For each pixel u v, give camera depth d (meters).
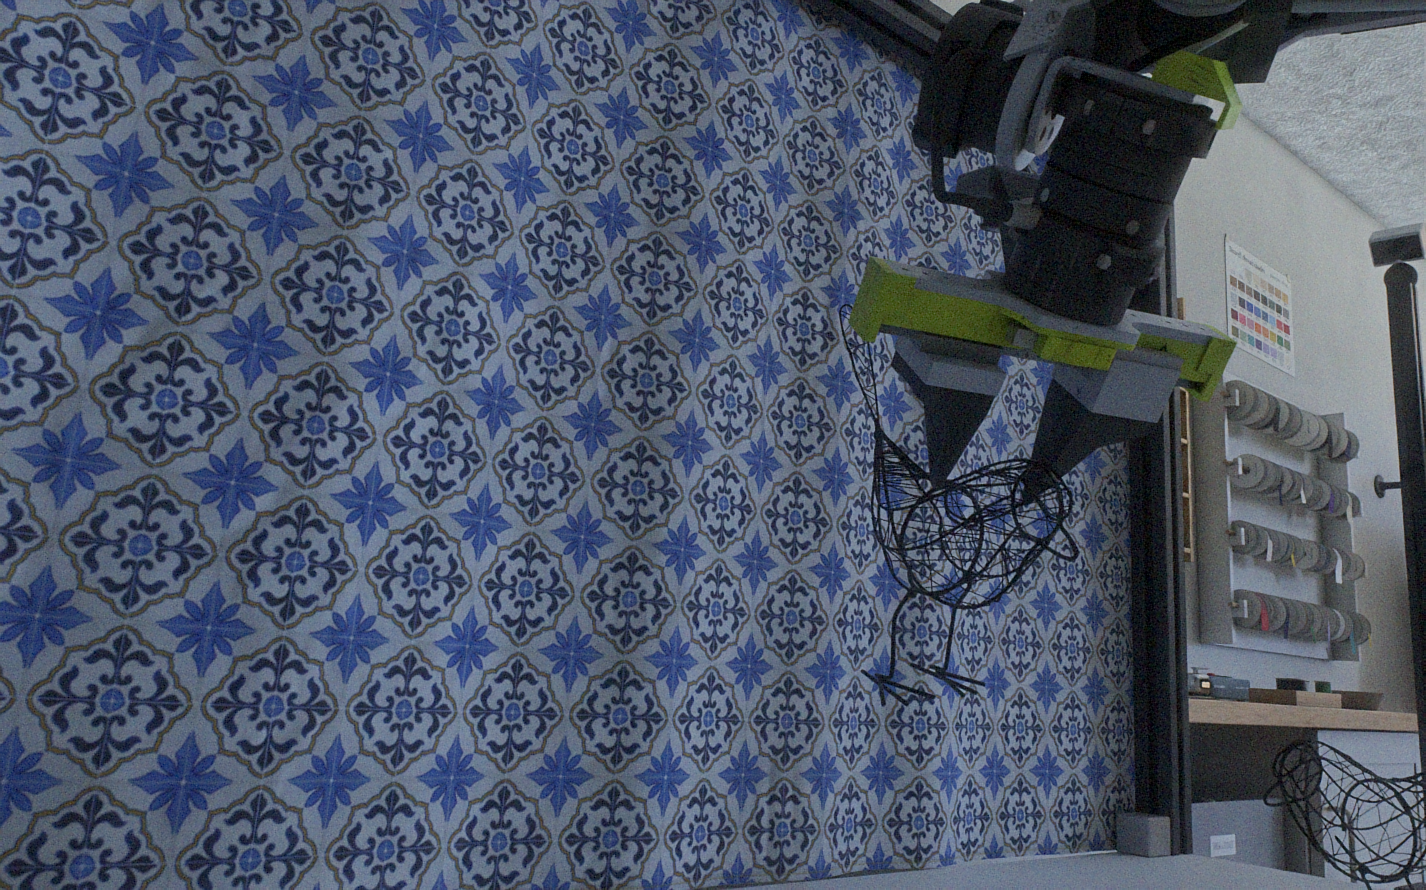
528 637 0.714
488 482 0.706
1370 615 3.357
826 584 0.877
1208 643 2.638
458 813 0.666
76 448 0.561
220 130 0.625
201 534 0.587
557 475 0.743
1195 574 2.671
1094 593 1.128
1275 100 3.125
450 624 0.674
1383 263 1.025
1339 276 3.551
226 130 0.627
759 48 0.912
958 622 0.981
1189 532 2.553
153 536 0.573
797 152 0.933
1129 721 1.137
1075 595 1.108
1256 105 3.159
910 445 0.978
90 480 0.562
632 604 0.759
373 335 0.659
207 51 0.627
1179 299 2.688
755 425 0.858
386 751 0.636
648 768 0.744
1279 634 2.903
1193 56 0.437
